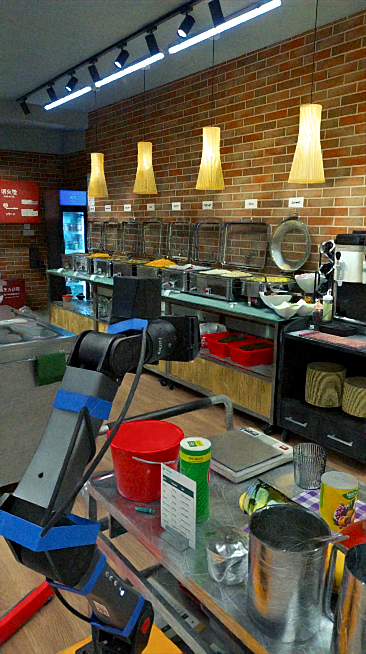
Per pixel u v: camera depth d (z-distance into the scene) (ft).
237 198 14.637
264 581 2.512
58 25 11.833
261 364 12.389
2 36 12.574
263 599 2.537
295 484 4.068
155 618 4.114
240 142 14.263
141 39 12.699
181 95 16.167
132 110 18.573
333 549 2.451
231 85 14.277
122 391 14.462
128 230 19.858
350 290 10.718
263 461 4.235
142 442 4.198
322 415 10.268
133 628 2.478
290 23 11.571
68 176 26.379
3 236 25.422
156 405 13.390
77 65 14.804
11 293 25.453
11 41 12.923
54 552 1.834
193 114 15.798
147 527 3.475
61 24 11.771
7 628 5.774
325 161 12.039
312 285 11.999
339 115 11.577
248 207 14.289
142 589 3.490
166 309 14.305
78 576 1.981
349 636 2.152
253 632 2.551
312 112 10.093
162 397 14.004
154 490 3.764
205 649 2.947
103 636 2.607
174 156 16.837
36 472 1.916
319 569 2.478
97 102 19.525
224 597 2.832
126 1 10.502
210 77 14.954
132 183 19.177
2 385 8.189
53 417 2.016
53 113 20.463
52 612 6.272
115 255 20.951
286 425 11.121
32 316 10.120
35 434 8.703
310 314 11.559
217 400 5.057
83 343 2.099
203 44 13.012
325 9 10.786
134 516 3.603
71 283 24.770
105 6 10.758
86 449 1.973
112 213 20.705
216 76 14.739
